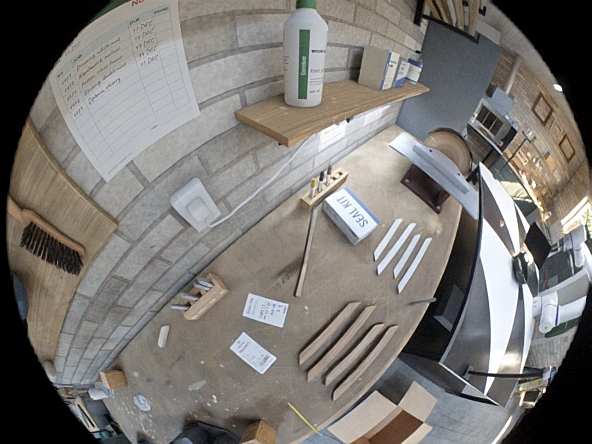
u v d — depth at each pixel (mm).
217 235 463
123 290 256
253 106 259
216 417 256
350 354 376
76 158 72
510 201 813
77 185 89
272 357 382
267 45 182
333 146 621
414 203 635
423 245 538
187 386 299
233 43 146
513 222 693
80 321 123
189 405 260
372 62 287
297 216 590
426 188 654
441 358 390
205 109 210
